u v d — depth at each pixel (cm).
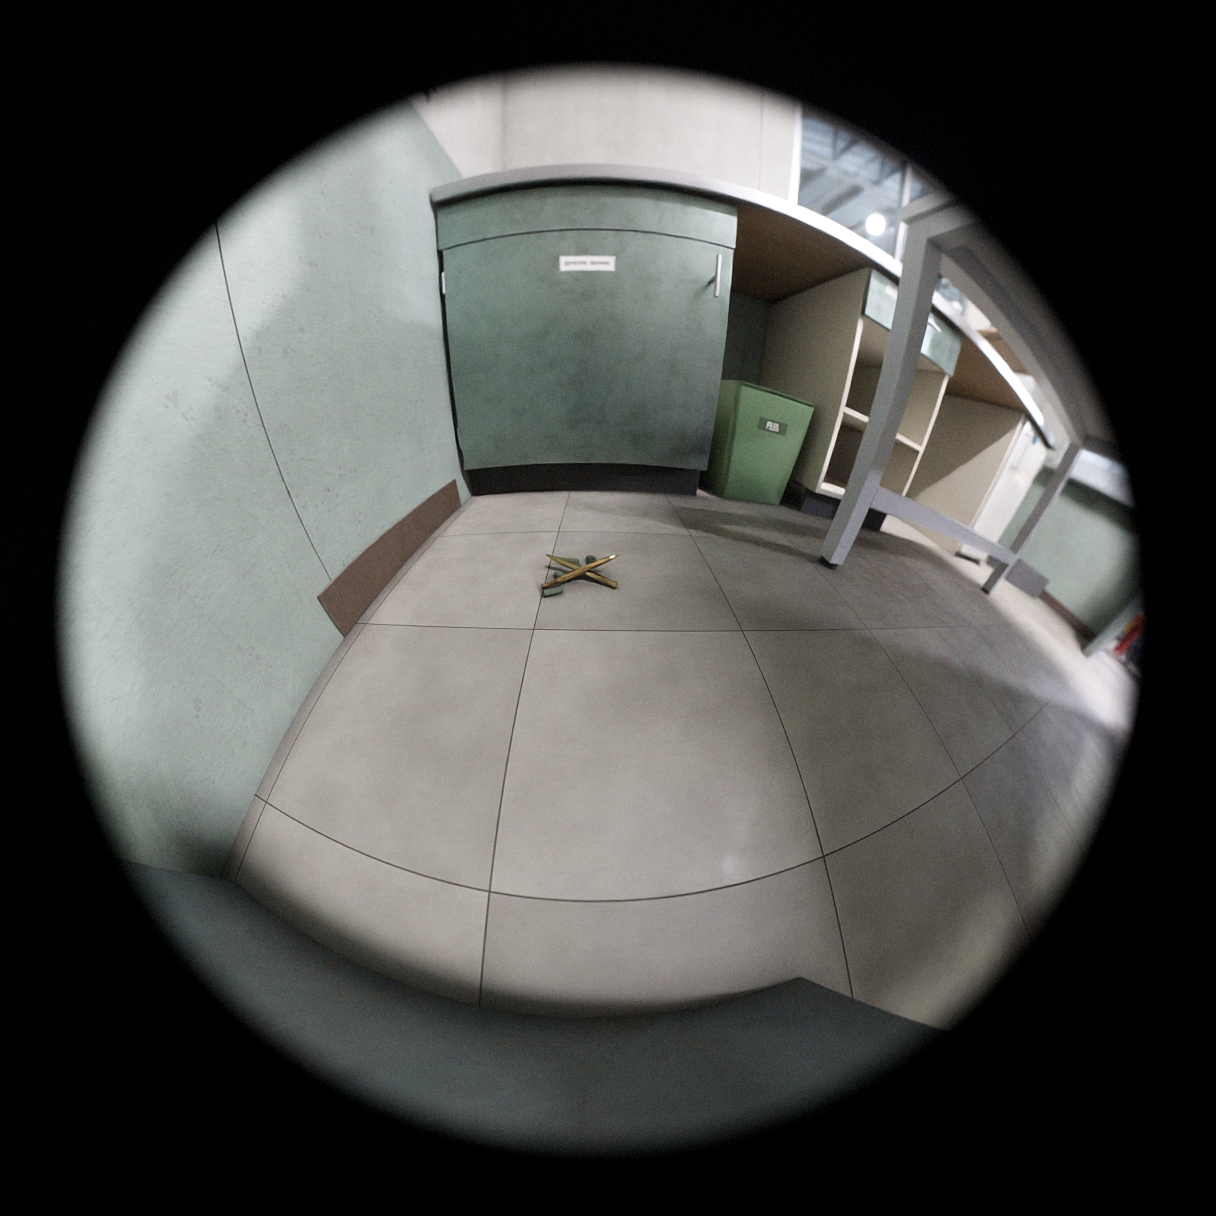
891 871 11.8
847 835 15.9
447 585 44.2
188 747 8.3
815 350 54.8
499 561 49.8
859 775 20.1
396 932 10.3
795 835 17.2
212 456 10.1
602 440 66.7
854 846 14.9
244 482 14.6
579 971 10.4
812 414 66.4
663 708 28.5
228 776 11.7
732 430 68.1
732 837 18.1
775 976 8.4
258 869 9.0
